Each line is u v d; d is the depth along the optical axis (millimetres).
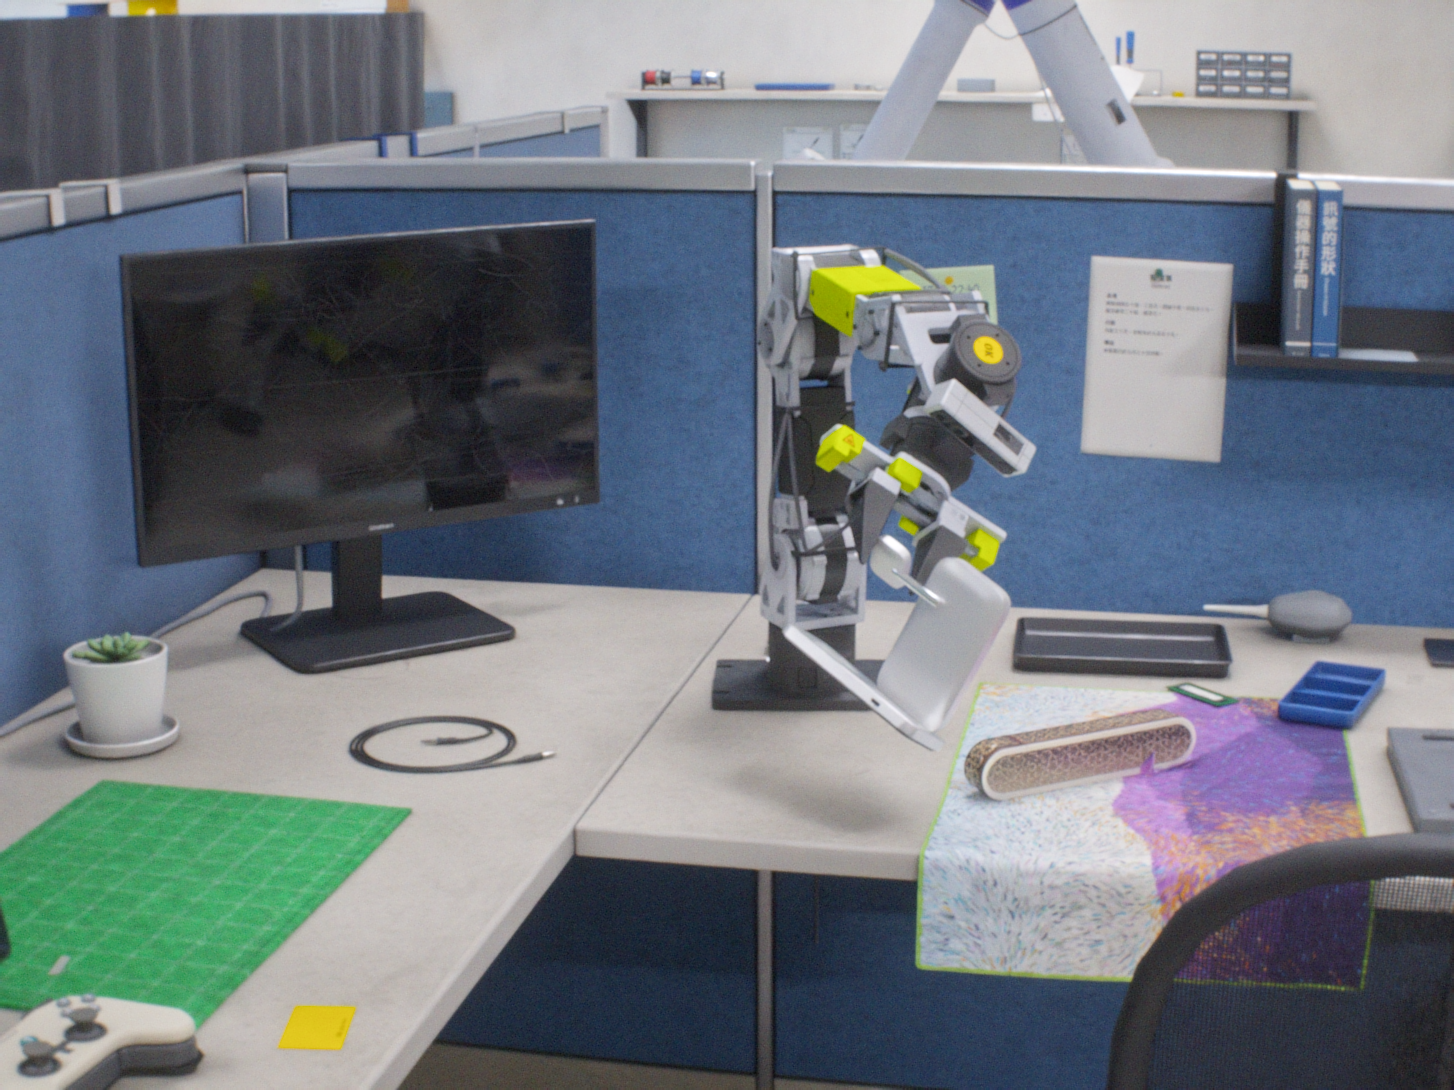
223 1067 1243
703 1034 2513
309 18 2910
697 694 1963
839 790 1716
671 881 2474
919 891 1586
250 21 2721
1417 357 2118
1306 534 2231
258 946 1406
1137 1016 1099
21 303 1912
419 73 3329
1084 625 2140
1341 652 2080
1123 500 2263
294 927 1440
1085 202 2198
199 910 1462
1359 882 1022
